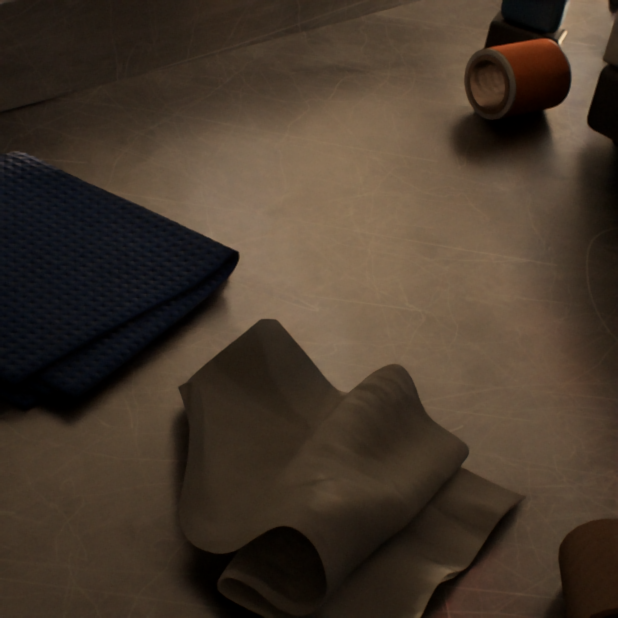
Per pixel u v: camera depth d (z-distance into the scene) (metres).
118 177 0.932
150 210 0.880
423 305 0.879
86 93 1.006
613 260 0.952
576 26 1.222
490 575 0.714
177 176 0.944
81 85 1.003
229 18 1.069
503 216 0.972
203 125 0.999
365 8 1.167
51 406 0.756
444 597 0.698
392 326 0.857
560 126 1.082
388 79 1.095
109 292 0.816
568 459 0.791
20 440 0.733
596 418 0.822
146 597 0.667
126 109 0.998
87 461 0.729
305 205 0.942
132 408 0.765
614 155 1.061
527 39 1.124
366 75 1.094
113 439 0.744
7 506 0.697
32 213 0.863
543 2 1.109
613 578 0.670
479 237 0.947
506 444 0.792
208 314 0.837
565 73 1.069
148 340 0.795
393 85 1.089
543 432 0.805
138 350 0.788
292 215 0.931
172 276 0.836
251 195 0.941
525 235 0.958
